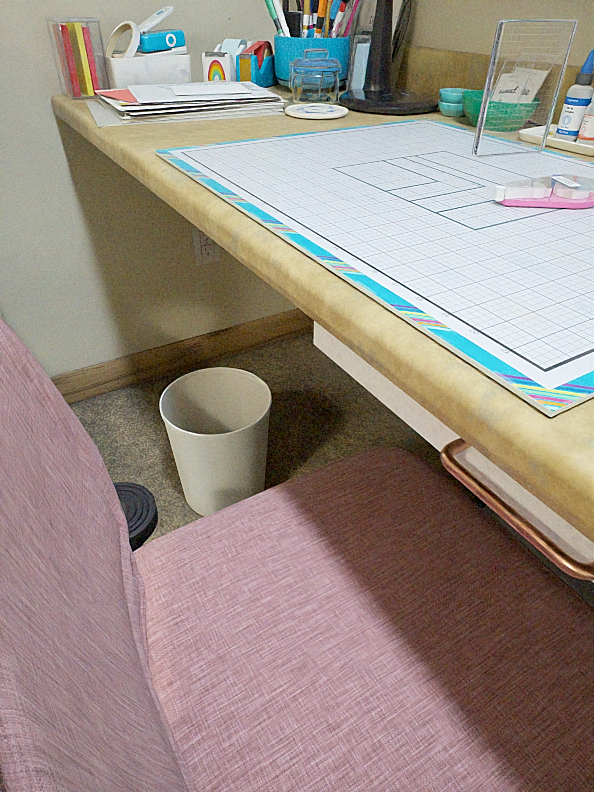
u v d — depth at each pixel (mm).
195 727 435
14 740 128
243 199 534
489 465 358
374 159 663
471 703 452
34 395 365
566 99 738
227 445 985
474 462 370
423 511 615
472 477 337
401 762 416
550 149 740
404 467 676
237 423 1199
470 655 485
